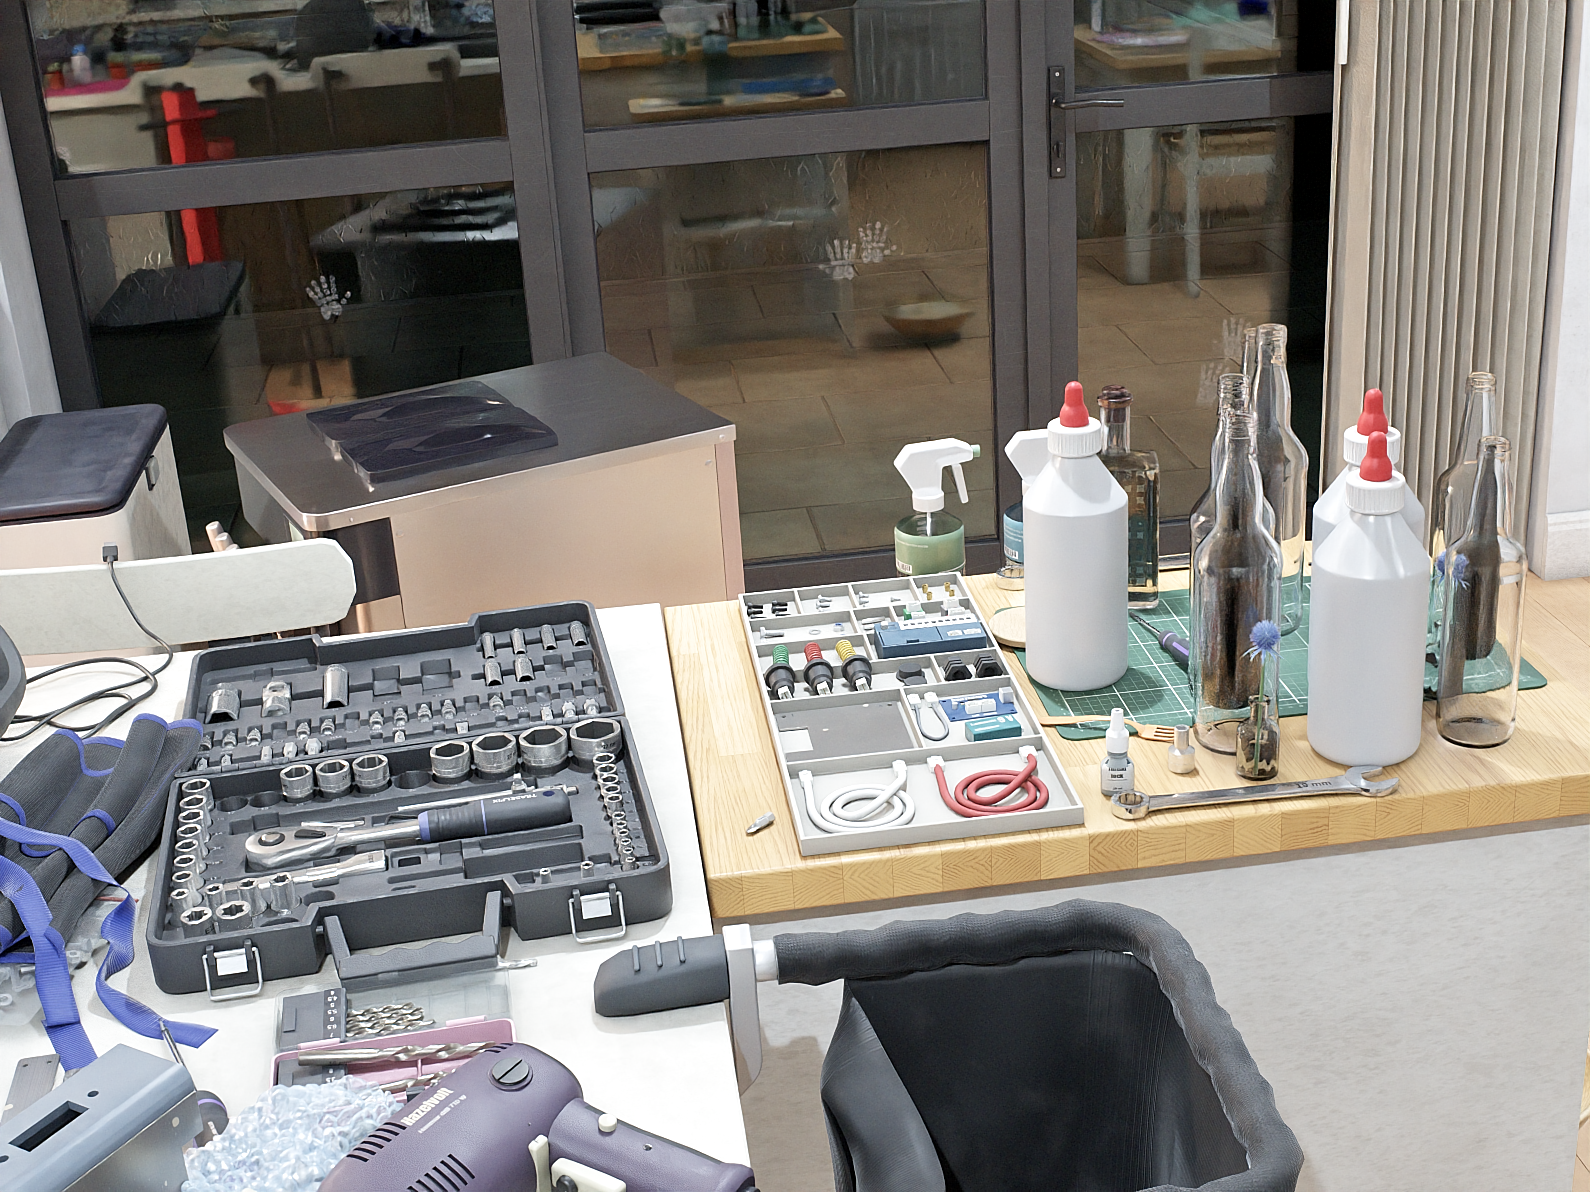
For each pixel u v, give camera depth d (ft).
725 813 5.649
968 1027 4.898
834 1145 4.759
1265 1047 5.845
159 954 4.879
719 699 6.323
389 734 6.012
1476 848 5.686
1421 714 5.684
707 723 6.174
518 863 5.344
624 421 10.899
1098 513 5.974
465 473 10.264
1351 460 5.787
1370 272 13.565
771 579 14.485
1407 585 5.450
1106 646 6.141
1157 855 5.485
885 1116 4.589
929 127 13.450
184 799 5.546
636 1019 4.729
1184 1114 4.629
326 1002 4.749
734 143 13.329
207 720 6.149
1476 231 13.457
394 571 10.104
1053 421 6.046
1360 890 5.688
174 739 5.855
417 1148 3.957
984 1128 4.938
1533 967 5.862
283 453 10.743
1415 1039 5.903
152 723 5.786
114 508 10.953
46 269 13.018
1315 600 5.600
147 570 7.040
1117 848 5.461
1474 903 5.753
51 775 5.641
